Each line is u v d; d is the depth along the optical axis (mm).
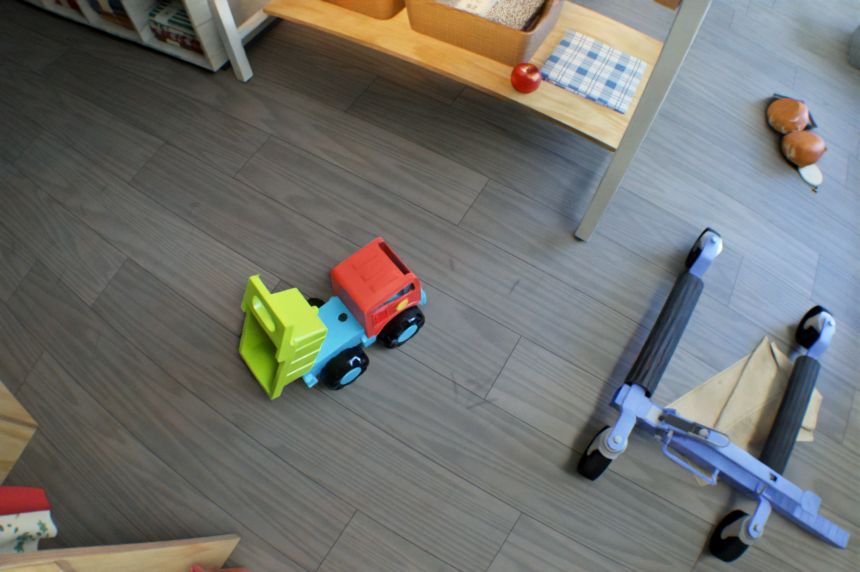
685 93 1532
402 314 1128
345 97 1520
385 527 1064
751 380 1155
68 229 1370
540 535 1049
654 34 1650
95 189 1422
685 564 1004
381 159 1425
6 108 1609
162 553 709
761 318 1227
